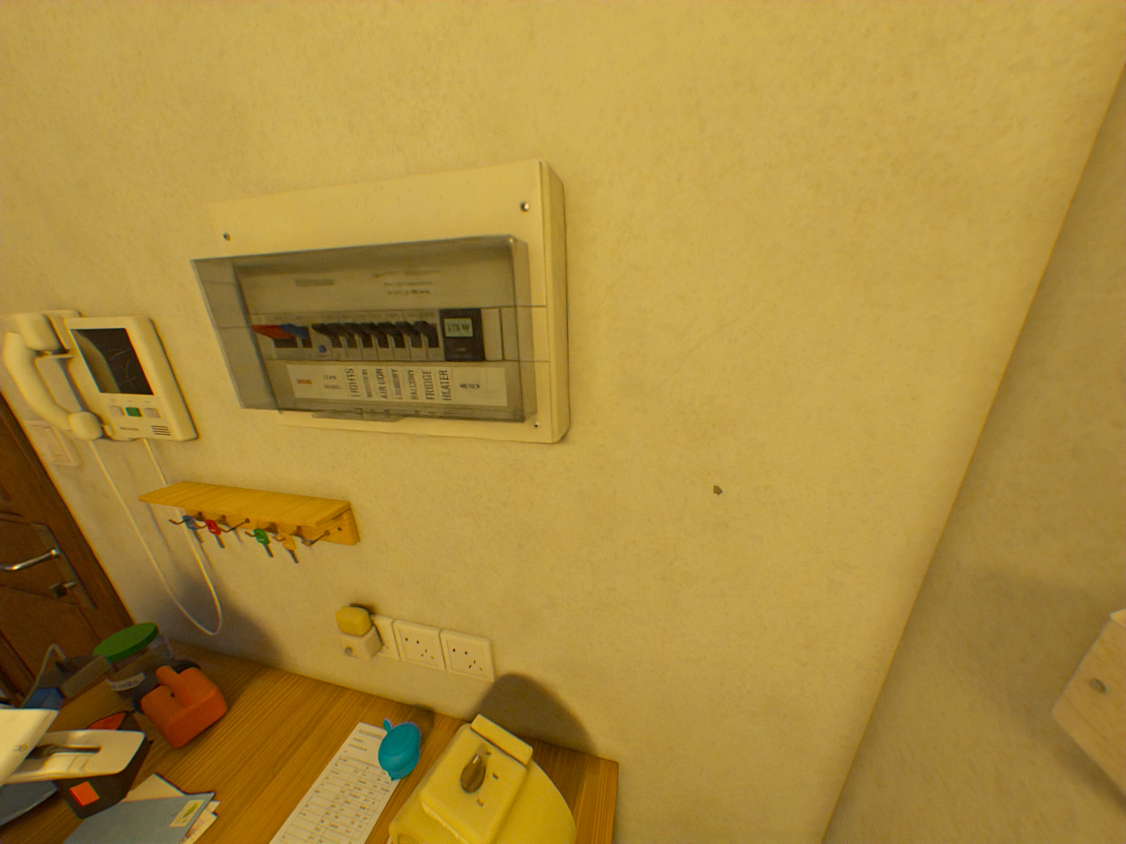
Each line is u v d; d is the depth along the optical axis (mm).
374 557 515
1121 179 207
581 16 260
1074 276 227
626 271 309
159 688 589
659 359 327
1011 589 255
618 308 321
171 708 558
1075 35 209
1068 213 233
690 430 342
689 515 372
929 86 230
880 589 349
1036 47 214
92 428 523
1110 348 207
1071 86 216
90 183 416
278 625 640
